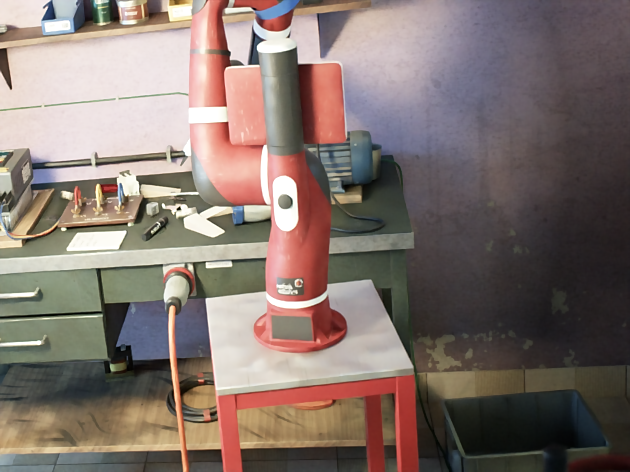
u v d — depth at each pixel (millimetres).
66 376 3500
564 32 3034
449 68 3123
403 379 2136
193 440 3035
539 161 3151
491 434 3119
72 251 2860
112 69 3318
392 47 3137
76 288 2873
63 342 2928
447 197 3234
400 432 2169
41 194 3290
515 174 3175
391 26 3120
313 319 2250
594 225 3175
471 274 3289
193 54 2367
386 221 2735
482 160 3182
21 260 2871
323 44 3173
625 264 3190
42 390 3436
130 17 3112
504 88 3110
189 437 3052
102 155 3406
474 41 3088
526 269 3252
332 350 2239
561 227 3195
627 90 3047
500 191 3198
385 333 2274
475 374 3372
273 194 2238
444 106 3158
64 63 3342
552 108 3100
